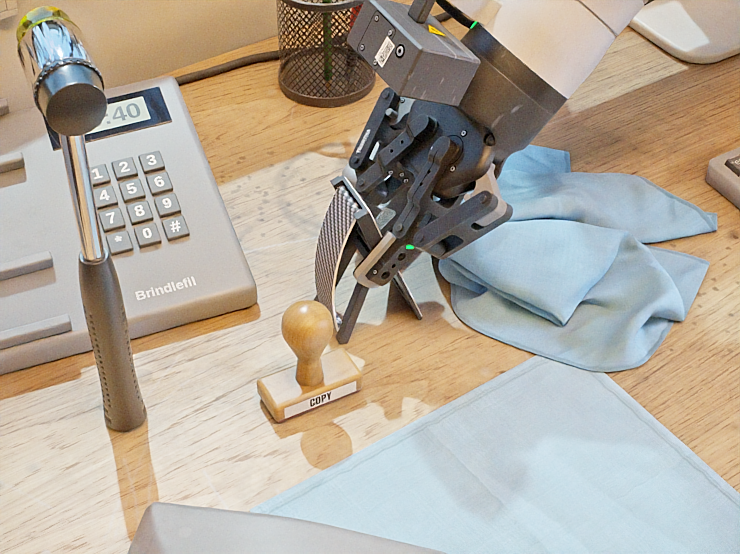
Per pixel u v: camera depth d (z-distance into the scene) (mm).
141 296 851
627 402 808
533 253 859
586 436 788
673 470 766
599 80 1078
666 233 917
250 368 834
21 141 911
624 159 996
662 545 725
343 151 1006
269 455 780
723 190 957
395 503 751
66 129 603
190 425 798
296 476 768
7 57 1020
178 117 935
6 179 892
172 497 757
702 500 749
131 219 879
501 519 742
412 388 820
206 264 870
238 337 855
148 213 883
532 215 877
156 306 848
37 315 836
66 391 820
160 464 775
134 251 870
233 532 692
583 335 852
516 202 931
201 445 786
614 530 734
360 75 1079
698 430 790
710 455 775
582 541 729
